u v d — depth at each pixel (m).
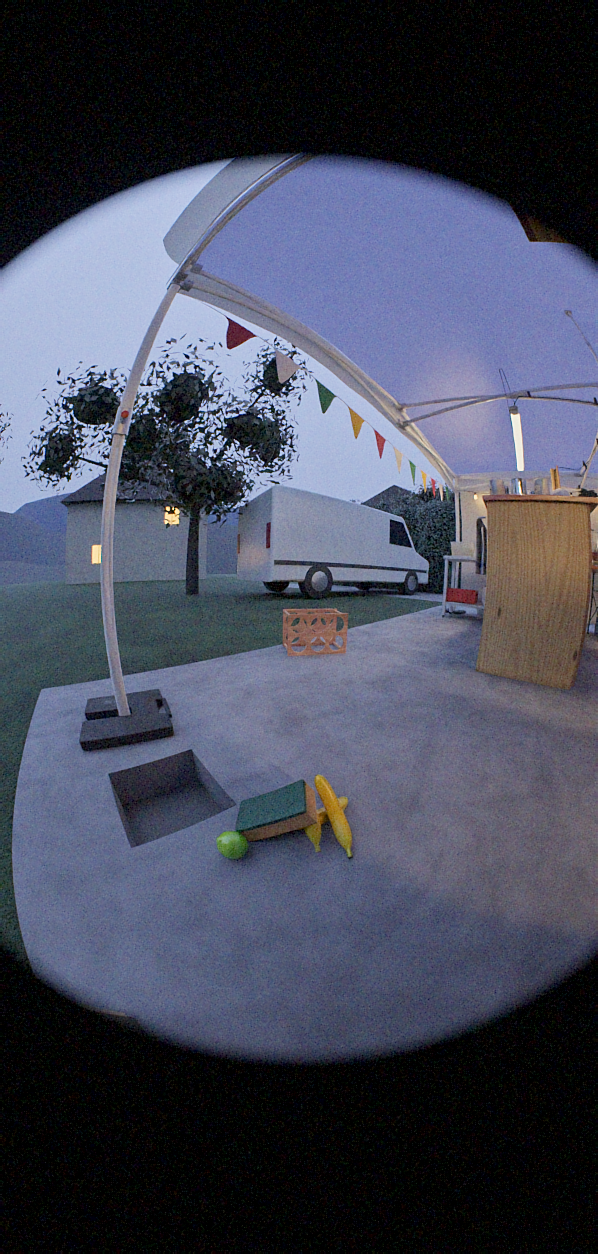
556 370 0.974
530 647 0.998
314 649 1.672
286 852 0.347
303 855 0.341
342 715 0.869
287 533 4.414
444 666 1.327
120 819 0.344
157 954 0.101
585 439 1.387
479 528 1.401
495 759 0.542
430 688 1.060
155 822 0.457
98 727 0.587
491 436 2.212
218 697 0.968
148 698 0.819
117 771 0.481
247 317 0.777
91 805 0.349
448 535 7.053
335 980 0.099
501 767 0.503
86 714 0.642
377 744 0.693
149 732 0.633
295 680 1.174
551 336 0.698
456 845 0.316
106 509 0.594
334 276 0.645
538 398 0.979
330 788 0.431
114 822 0.331
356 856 0.334
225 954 0.134
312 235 0.360
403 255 0.446
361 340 1.152
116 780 0.477
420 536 7.730
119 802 0.449
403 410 1.828
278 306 0.849
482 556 1.325
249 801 0.422
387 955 0.131
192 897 0.225
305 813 0.350
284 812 0.361
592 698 0.696
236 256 0.454
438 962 0.095
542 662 0.949
